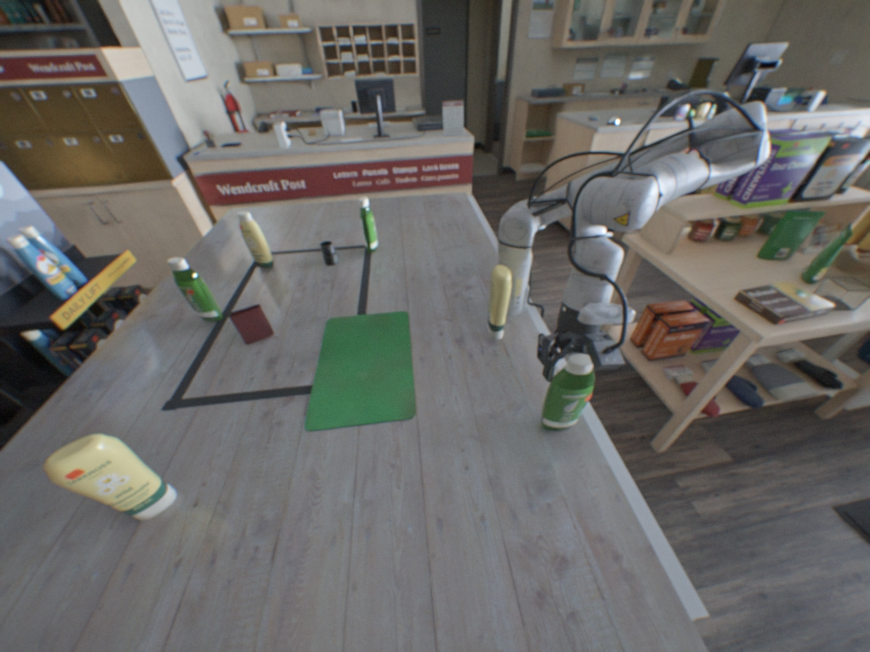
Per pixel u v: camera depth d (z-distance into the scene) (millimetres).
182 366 887
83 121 1755
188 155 2058
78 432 741
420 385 818
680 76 4135
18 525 597
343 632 478
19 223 999
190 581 528
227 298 1123
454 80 4953
